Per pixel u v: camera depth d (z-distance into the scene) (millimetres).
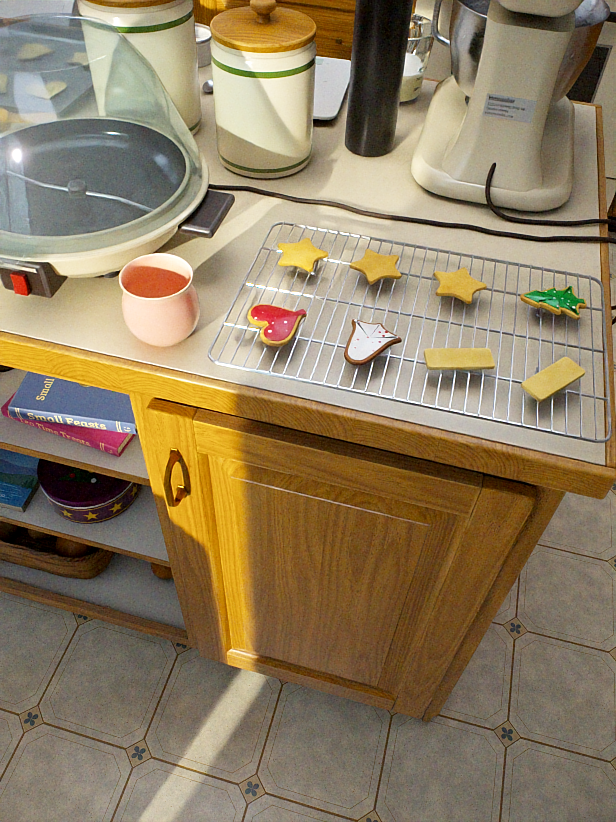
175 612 1369
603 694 1406
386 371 712
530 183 887
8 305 759
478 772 1302
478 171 892
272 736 1333
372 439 685
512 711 1379
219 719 1350
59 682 1385
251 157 919
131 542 1173
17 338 725
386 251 848
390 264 790
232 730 1337
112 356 713
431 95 1137
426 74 2158
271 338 701
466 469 723
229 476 820
